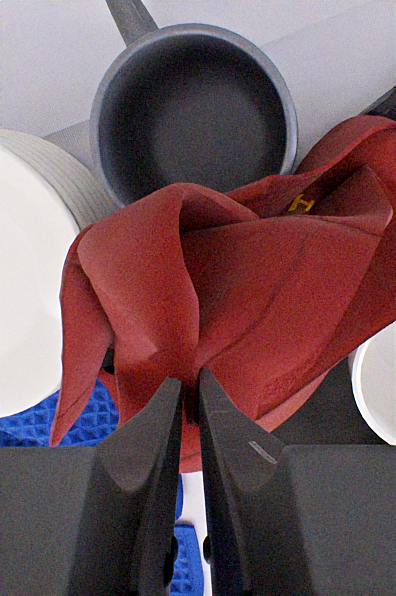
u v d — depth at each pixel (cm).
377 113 25.9
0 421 31.6
